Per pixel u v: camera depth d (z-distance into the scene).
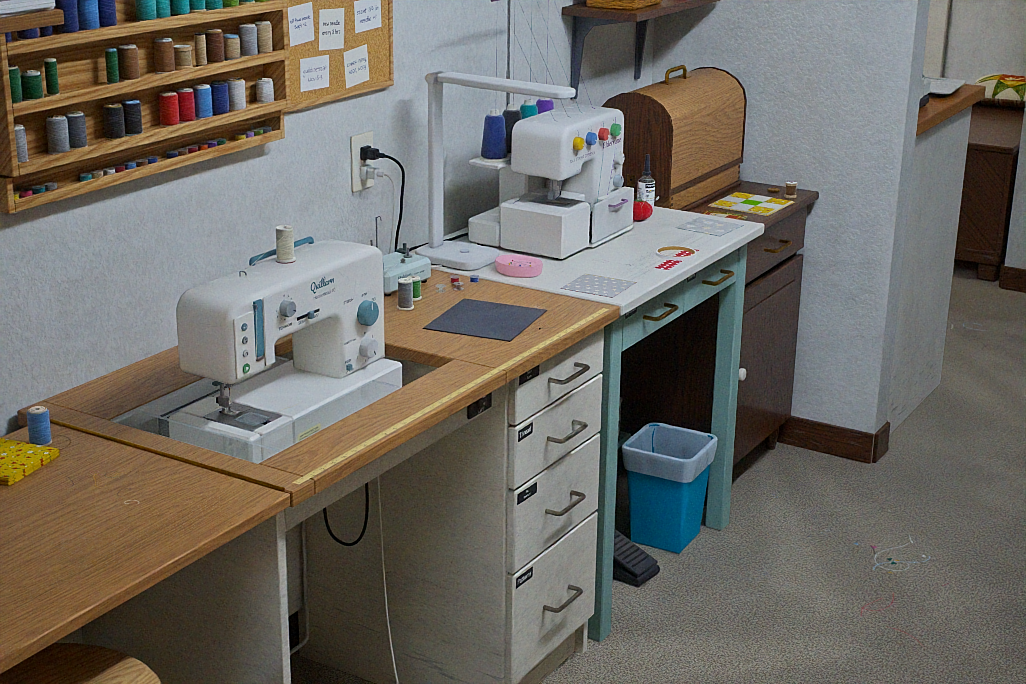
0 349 2.394
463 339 2.768
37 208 2.404
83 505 2.118
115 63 2.433
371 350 2.601
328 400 2.494
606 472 3.124
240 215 2.818
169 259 2.679
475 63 3.398
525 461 2.793
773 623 3.340
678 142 3.672
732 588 3.483
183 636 2.393
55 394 2.510
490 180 3.545
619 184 3.387
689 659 3.198
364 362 2.619
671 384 3.818
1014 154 5.532
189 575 2.346
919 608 3.411
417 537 2.926
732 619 3.353
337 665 3.139
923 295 4.352
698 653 3.220
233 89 2.681
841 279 4.039
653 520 3.633
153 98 2.567
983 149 5.556
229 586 2.306
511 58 3.524
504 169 3.350
